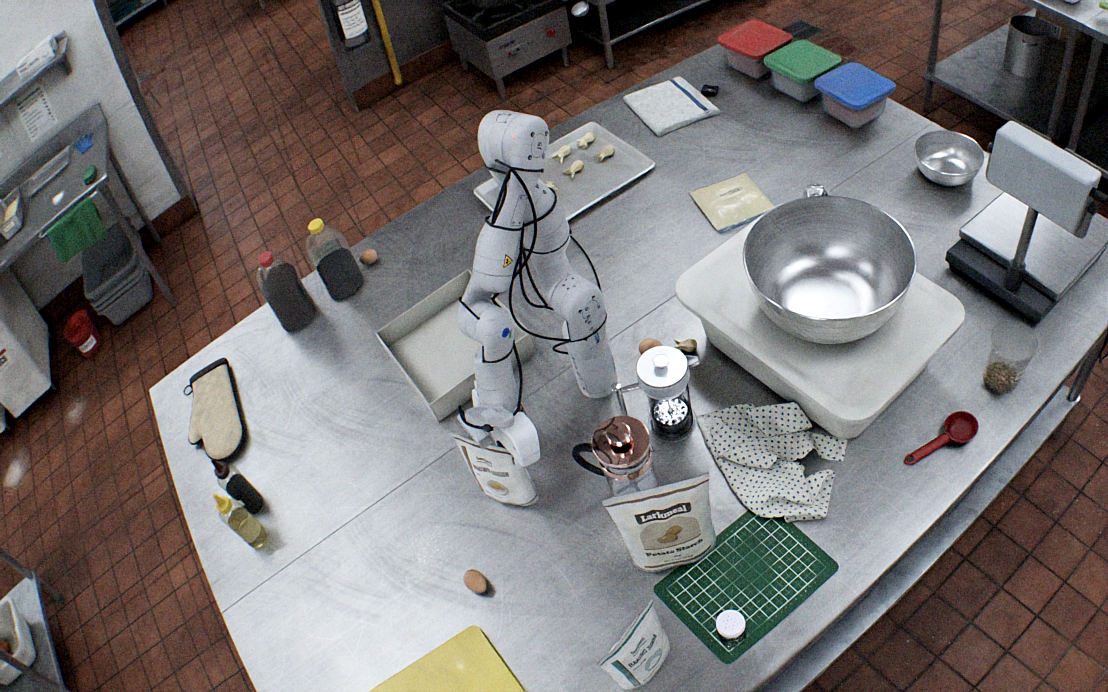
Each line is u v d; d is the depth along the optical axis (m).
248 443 1.661
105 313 3.032
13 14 2.189
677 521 1.358
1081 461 2.585
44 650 1.696
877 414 1.656
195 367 1.825
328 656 1.309
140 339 3.090
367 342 1.879
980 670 2.110
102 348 3.050
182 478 1.578
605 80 4.281
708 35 4.576
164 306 3.240
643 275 2.005
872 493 1.573
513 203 1.233
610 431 1.422
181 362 2.989
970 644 2.172
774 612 1.404
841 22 4.651
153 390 1.767
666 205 2.180
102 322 3.177
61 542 2.269
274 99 4.499
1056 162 1.531
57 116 2.702
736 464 1.627
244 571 1.423
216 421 1.661
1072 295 1.912
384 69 4.240
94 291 2.906
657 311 1.923
